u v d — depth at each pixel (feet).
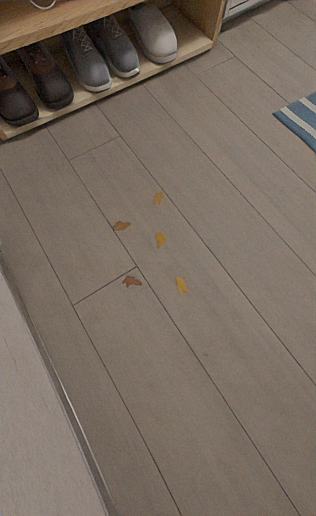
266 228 2.098
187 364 1.717
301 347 1.762
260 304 1.869
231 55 2.885
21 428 1.093
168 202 2.181
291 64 2.829
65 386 1.663
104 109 2.577
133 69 2.474
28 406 1.219
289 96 2.656
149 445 1.551
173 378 1.685
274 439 1.569
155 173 2.291
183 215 2.136
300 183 2.263
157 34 2.456
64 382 1.672
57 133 2.456
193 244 2.040
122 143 2.416
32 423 1.177
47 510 0.991
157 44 2.487
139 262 1.982
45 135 2.445
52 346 1.752
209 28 2.729
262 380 1.685
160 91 2.677
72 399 1.636
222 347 1.759
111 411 1.614
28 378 1.353
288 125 2.490
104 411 1.613
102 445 1.549
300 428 1.591
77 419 1.596
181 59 2.718
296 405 1.635
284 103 2.620
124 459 1.525
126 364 1.715
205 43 2.763
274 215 2.143
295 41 2.964
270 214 2.146
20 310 1.712
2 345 1.303
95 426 1.584
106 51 2.507
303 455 1.544
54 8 1.877
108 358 1.727
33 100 2.439
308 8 3.174
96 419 1.597
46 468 1.104
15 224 2.094
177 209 2.157
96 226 2.093
